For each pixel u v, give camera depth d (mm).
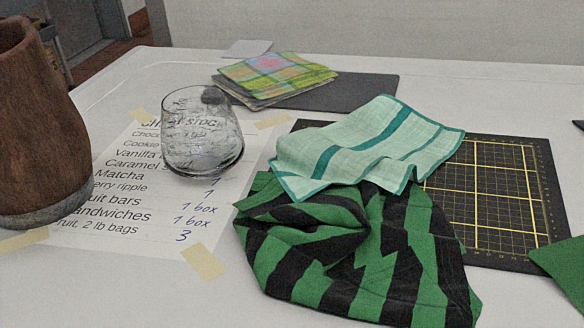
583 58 801
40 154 456
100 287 426
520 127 593
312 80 719
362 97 679
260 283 402
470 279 405
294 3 887
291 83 710
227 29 955
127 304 408
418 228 451
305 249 416
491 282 401
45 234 488
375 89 696
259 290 411
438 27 839
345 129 590
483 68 737
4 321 403
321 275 404
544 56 817
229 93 711
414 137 578
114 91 762
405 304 376
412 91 691
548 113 615
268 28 929
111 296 417
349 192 467
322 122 630
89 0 3409
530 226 446
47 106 456
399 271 410
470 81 704
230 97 708
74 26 3299
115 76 811
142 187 544
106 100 738
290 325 380
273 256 413
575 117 603
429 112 639
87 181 520
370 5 851
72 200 505
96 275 439
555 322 365
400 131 586
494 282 400
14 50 422
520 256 417
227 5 926
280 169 512
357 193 467
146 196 529
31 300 420
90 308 408
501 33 815
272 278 398
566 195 483
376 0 843
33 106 444
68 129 479
